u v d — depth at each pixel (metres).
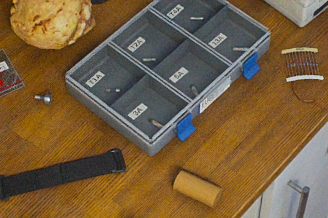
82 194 1.314
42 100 1.407
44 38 1.395
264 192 1.443
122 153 1.352
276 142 1.360
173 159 1.345
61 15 1.379
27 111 1.396
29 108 1.399
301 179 1.525
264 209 1.483
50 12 1.374
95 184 1.323
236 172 1.332
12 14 1.426
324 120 1.393
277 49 1.457
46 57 1.454
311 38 1.469
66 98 1.409
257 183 1.321
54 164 1.343
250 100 1.403
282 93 1.409
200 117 1.386
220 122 1.381
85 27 1.434
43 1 1.375
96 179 1.328
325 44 1.462
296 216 1.515
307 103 1.398
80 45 1.466
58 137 1.369
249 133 1.369
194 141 1.362
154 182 1.324
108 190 1.317
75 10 1.390
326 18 1.492
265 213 1.490
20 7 1.398
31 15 1.381
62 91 1.416
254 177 1.327
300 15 1.453
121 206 1.303
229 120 1.383
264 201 1.464
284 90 1.412
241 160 1.343
